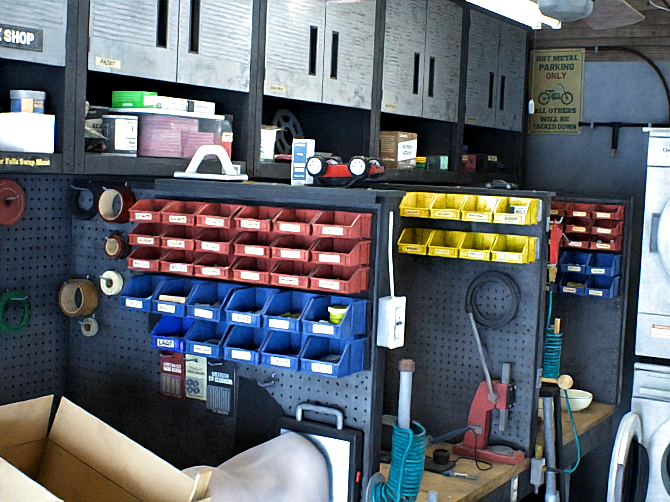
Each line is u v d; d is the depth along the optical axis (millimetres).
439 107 4021
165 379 2669
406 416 2344
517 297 3284
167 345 2509
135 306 2555
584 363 4217
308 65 3206
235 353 2405
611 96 5433
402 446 2322
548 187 5630
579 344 4224
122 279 2734
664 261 4398
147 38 2569
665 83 5251
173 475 1985
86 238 2805
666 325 4454
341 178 2400
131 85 2976
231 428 2583
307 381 2462
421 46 3847
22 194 2640
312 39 3253
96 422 2083
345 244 2374
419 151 4289
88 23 2399
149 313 2686
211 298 2547
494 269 3352
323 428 2387
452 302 3433
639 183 5378
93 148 2633
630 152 5395
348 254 2266
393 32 3656
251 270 2486
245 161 2972
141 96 2665
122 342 2755
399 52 3707
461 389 3430
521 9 3287
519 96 4723
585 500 5597
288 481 2242
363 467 2394
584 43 5455
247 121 2963
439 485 2987
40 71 2418
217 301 2569
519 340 3319
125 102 2693
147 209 2638
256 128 2997
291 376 2489
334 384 2424
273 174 3091
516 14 3437
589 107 5495
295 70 3145
